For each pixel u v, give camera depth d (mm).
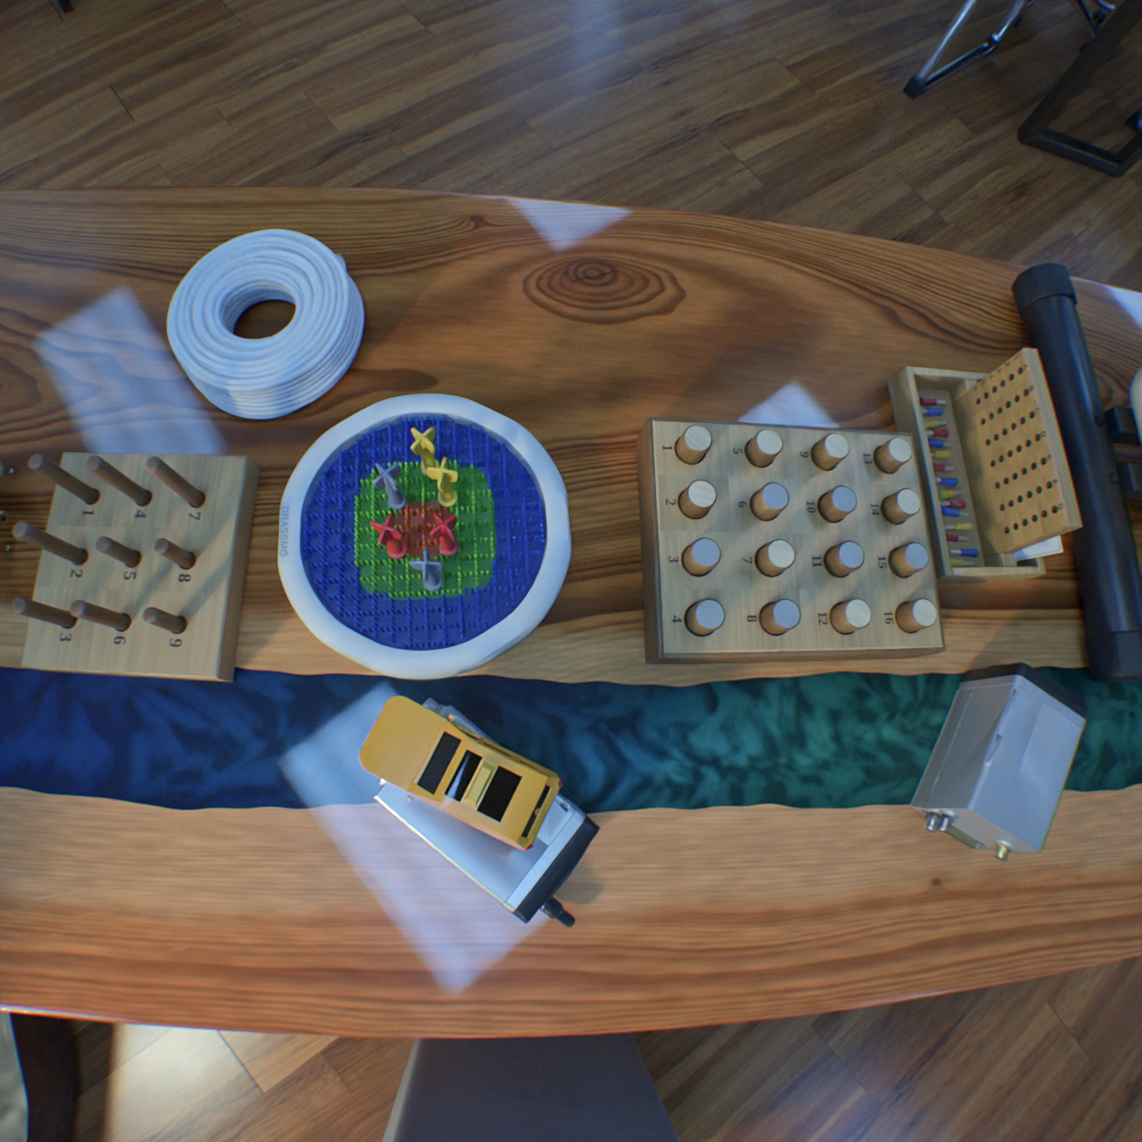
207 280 549
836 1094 1142
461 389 609
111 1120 981
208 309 540
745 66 1845
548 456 582
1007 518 586
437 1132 630
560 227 672
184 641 488
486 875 429
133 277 601
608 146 1682
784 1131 1114
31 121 1511
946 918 532
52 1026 955
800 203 1710
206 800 490
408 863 497
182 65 1611
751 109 1792
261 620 533
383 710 428
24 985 432
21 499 531
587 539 585
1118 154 1918
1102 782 583
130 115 1547
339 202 650
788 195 1713
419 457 579
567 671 553
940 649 543
